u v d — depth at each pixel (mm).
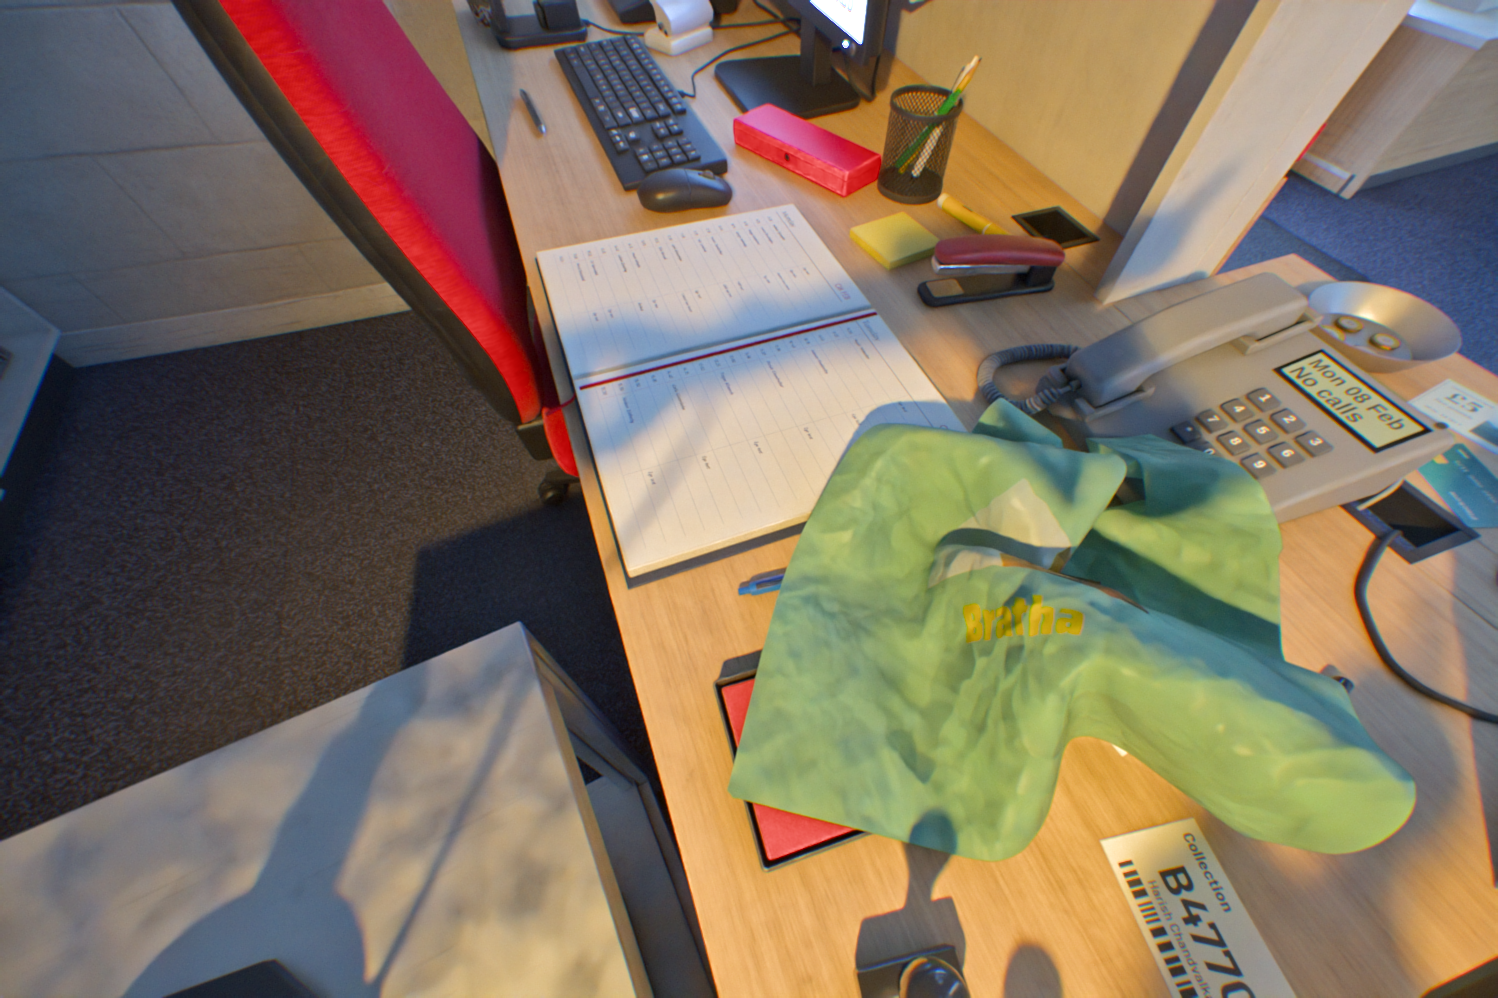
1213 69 557
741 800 340
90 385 1508
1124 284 599
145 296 1477
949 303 601
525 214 681
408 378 1559
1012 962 302
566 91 868
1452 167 2320
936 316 595
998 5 759
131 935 353
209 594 1197
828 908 312
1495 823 347
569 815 391
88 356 1529
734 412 494
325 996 338
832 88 870
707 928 306
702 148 742
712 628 400
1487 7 1940
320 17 495
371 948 350
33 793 995
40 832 382
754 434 481
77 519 1288
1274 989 300
